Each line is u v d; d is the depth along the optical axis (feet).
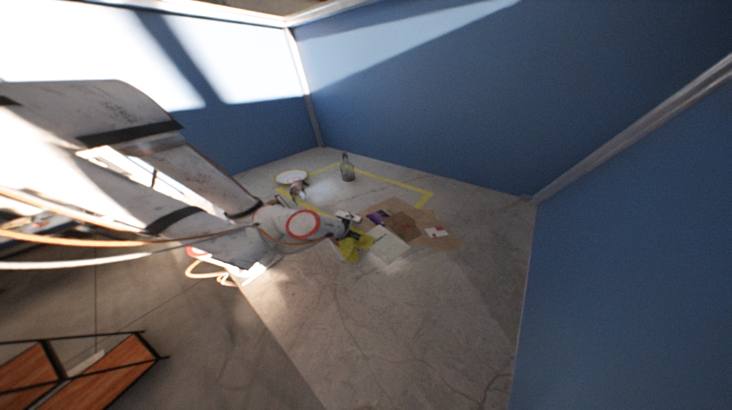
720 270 0.691
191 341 2.975
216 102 2.901
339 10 2.294
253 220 1.216
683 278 0.766
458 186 3.077
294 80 3.606
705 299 0.677
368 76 2.803
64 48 1.796
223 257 0.907
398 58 2.371
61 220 3.921
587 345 0.910
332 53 2.884
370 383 1.155
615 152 1.743
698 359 0.605
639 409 0.643
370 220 2.374
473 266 1.815
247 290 1.694
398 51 2.312
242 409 2.341
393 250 2.010
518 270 1.762
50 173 0.686
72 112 0.775
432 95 2.451
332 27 2.588
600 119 1.718
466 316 1.449
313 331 1.402
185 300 3.537
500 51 1.785
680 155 1.152
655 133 1.475
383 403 1.083
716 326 0.617
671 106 1.389
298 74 3.526
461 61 2.015
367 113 3.344
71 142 0.807
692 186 0.972
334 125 4.178
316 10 2.469
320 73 3.321
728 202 0.801
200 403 2.398
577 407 0.789
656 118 1.481
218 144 3.251
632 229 1.106
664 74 1.368
